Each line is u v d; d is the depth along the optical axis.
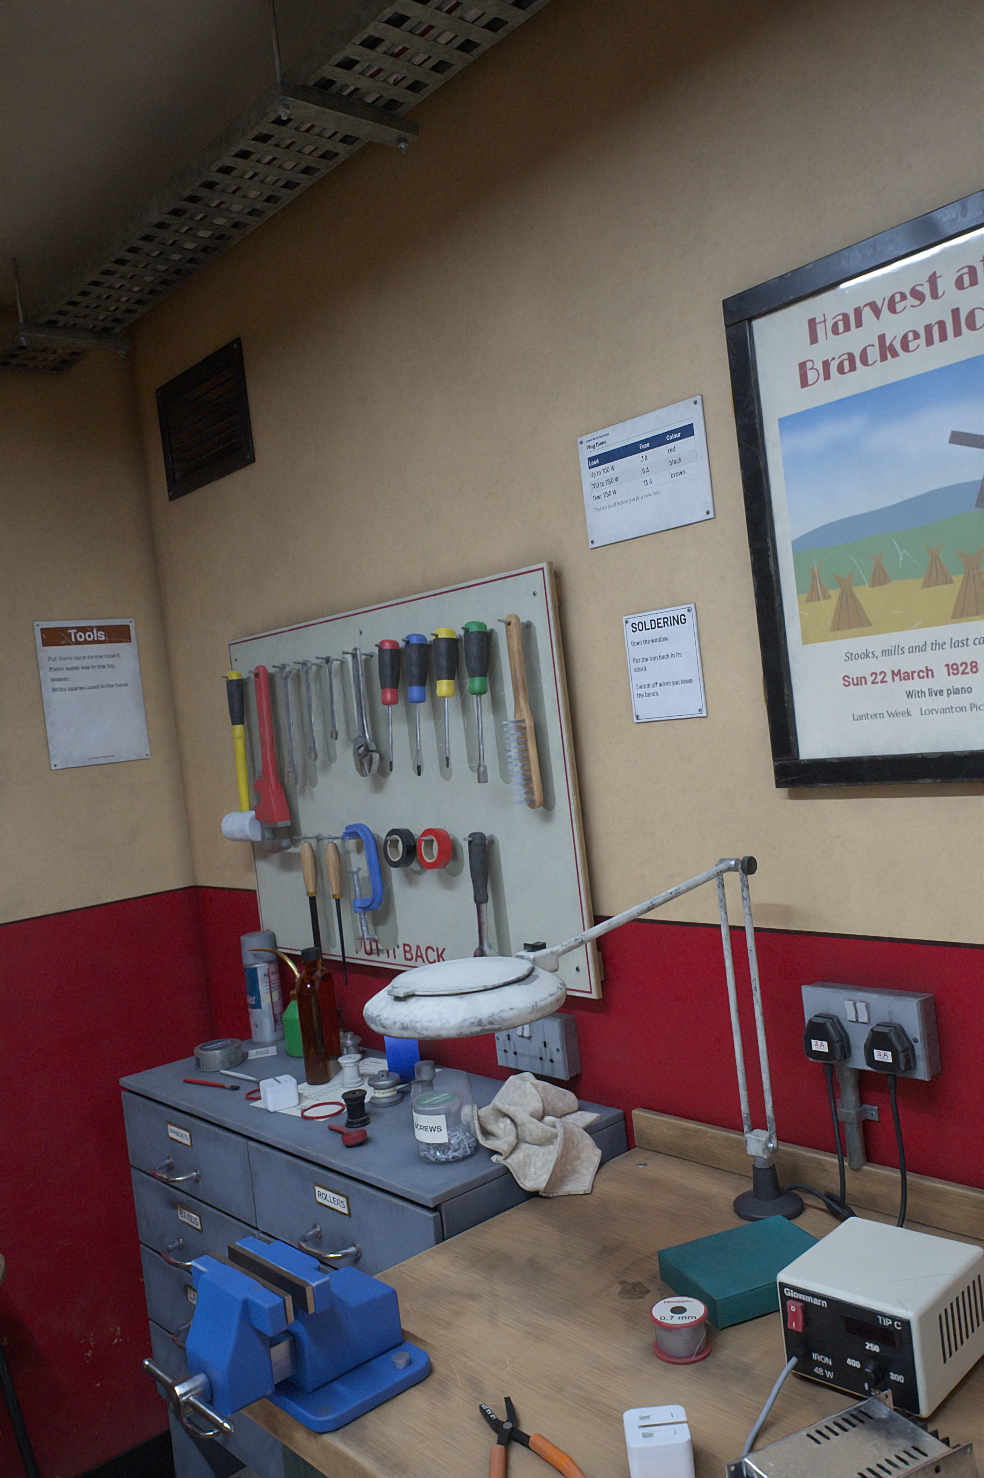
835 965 1.357
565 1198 1.459
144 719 2.493
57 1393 2.299
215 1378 1.027
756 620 1.391
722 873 1.342
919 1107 1.295
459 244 1.712
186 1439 2.116
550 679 1.617
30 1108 2.297
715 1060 1.505
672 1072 1.562
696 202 1.396
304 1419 1.040
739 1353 1.079
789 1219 1.331
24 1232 2.276
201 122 1.734
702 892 1.493
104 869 2.421
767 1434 0.959
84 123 1.701
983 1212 1.229
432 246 1.757
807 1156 1.389
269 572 2.192
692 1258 1.205
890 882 1.294
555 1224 1.390
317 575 2.074
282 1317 1.017
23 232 2.025
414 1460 0.978
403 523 1.876
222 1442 1.914
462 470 1.757
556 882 1.649
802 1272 1.028
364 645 1.936
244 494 2.231
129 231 1.817
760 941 1.433
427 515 1.829
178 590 2.468
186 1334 1.978
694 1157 1.522
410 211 1.787
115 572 2.474
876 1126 1.338
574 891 1.624
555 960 1.152
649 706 1.524
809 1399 0.998
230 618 2.317
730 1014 1.479
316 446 2.036
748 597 1.396
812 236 1.286
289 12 1.495
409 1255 1.456
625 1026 1.619
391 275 1.836
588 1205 1.432
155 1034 2.471
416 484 1.842
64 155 1.784
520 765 1.598
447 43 1.394
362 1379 1.081
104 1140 2.388
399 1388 1.075
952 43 1.153
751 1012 1.454
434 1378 1.095
